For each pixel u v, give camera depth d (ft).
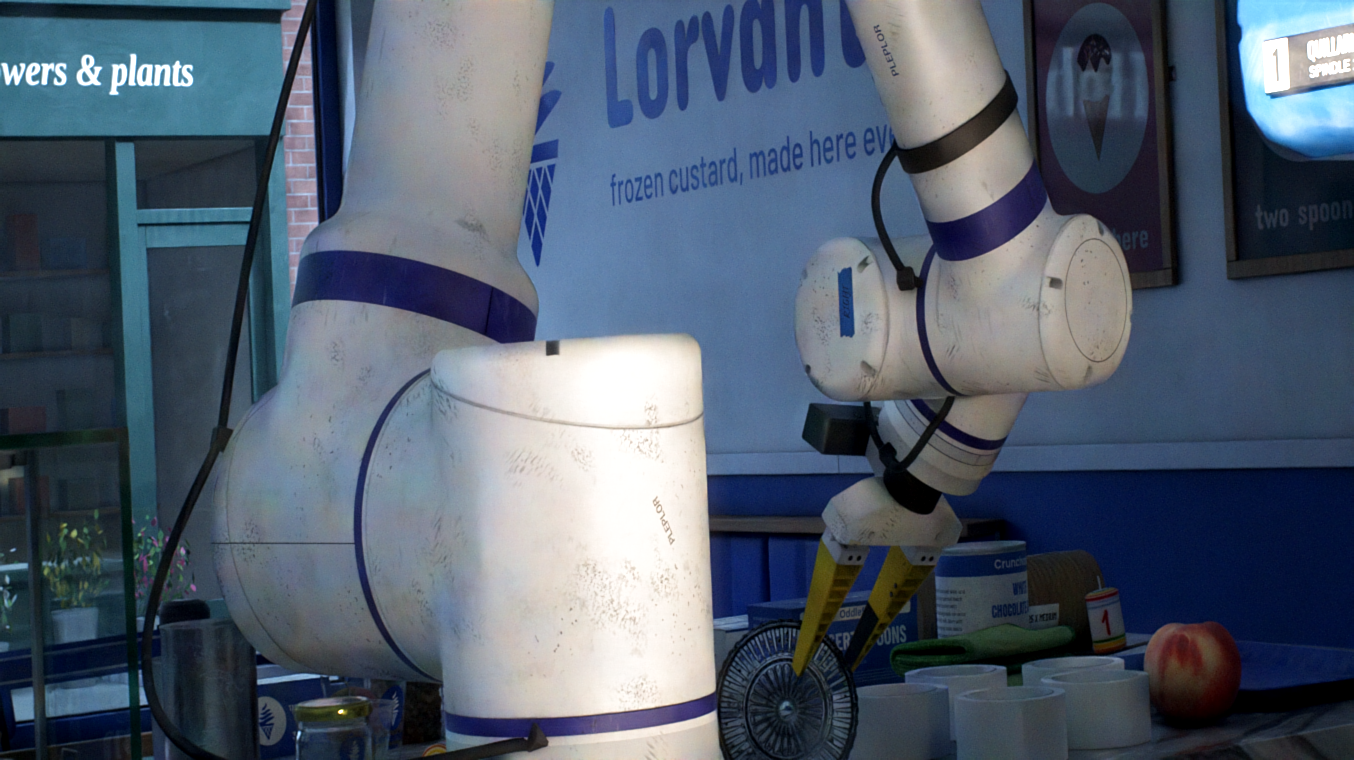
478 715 4.510
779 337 18.257
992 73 5.626
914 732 7.446
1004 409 6.411
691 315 19.285
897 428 6.498
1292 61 3.428
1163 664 7.728
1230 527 14.362
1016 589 9.128
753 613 8.984
